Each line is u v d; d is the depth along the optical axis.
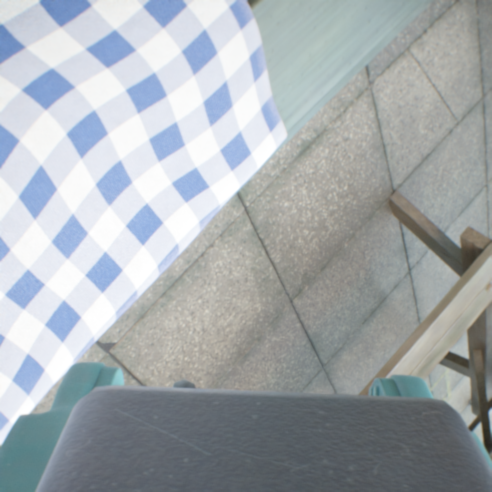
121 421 0.054
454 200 2.810
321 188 2.127
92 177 0.524
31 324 0.557
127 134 0.523
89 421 0.054
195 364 2.181
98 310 0.596
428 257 2.932
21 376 0.574
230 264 2.025
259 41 0.560
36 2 0.412
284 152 1.911
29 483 0.108
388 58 1.992
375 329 2.954
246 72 0.570
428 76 2.189
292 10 0.566
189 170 0.586
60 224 0.528
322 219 2.224
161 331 1.976
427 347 2.140
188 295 1.971
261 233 2.045
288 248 2.183
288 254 2.201
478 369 2.723
